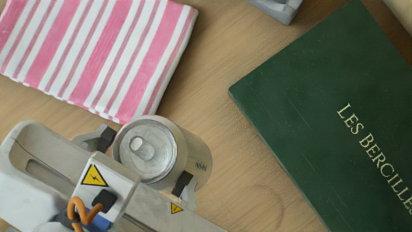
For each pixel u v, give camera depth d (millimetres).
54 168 640
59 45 1024
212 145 1025
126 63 1022
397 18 1041
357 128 994
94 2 1029
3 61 1010
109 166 553
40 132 661
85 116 1027
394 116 996
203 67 1035
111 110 1003
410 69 1002
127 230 626
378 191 986
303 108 996
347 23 1007
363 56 1003
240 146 1025
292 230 1015
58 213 612
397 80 1000
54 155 649
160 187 700
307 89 998
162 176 689
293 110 995
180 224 645
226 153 1024
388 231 982
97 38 1025
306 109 996
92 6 1029
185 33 1023
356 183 987
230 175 1022
